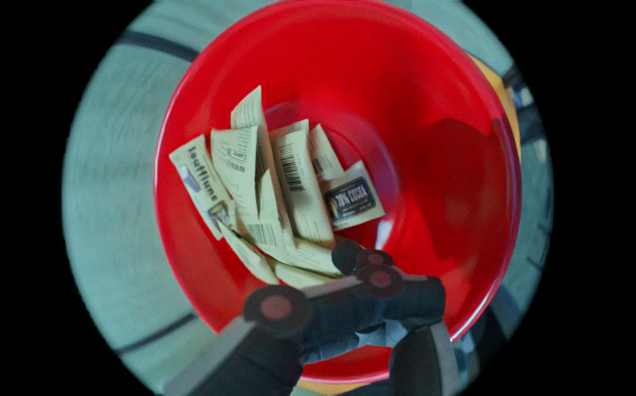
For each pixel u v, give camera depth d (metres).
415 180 0.138
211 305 0.162
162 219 0.166
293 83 0.168
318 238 0.157
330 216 0.170
